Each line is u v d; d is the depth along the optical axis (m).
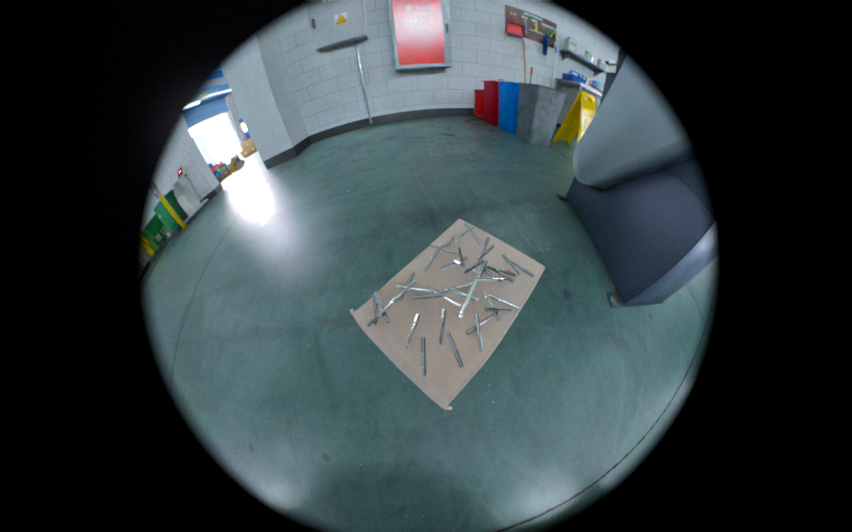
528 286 0.422
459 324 0.381
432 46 1.076
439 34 0.953
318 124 1.695
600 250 0.470
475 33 1.017
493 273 0.452
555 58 1.037
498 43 1.111
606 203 0.422
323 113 1.600
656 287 0.247
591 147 0.368
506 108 1.239
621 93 0.165
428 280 0.453
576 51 0.869
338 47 0.962
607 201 0.416
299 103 1.373
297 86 1.184
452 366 0.326
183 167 0.922
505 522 0.100
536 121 0.995
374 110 1.763
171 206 0.992
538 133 1.084
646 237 0.266
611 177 0.333
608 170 0.320
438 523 0.118
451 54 1.171
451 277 0.453
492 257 0.483
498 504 0.136
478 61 1.351
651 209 0.238
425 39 0.997
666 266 0.200
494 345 0.346
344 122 1.789
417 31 0.905
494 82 1.189
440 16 0.756
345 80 1.342
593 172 0.388
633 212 0.306
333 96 1.463
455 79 1.562
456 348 0.343
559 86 1.466
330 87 1.356
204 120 2.020
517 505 0.125
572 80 1.215
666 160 0.140
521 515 0.104
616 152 0.270
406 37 0.954
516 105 1.144
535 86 0.785
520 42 1.050
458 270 0.464
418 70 1.423
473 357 0.335
